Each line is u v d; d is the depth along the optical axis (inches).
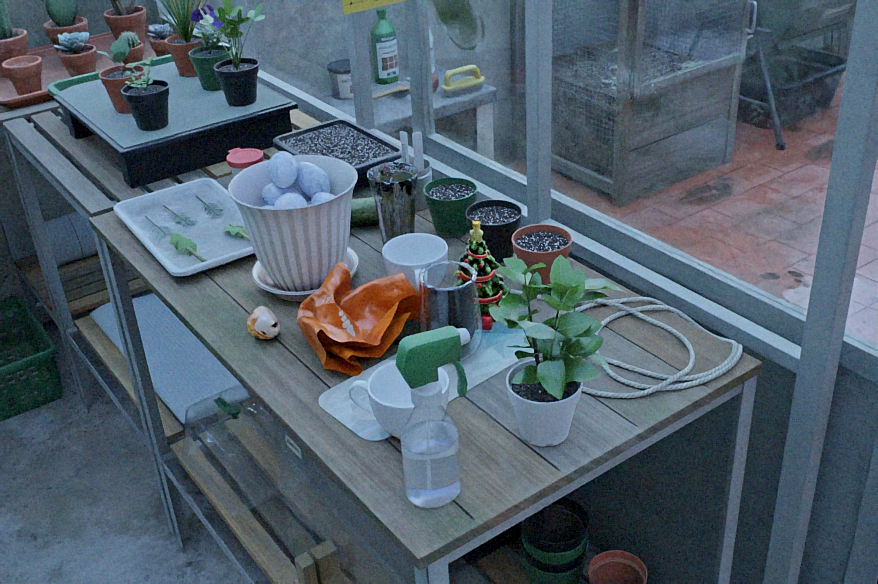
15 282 115.69
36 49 102.77
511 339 53.77
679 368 50.87
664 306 55.52
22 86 91.55
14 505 90.83
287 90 91.08
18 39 96.30
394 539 41.82
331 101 127.10
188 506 89.59
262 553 70.15
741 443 53.35
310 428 48.09
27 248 115.00
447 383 45.89
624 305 56.35
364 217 65.31
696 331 53.71
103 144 81.69
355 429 47.73
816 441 52.41
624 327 54.40
